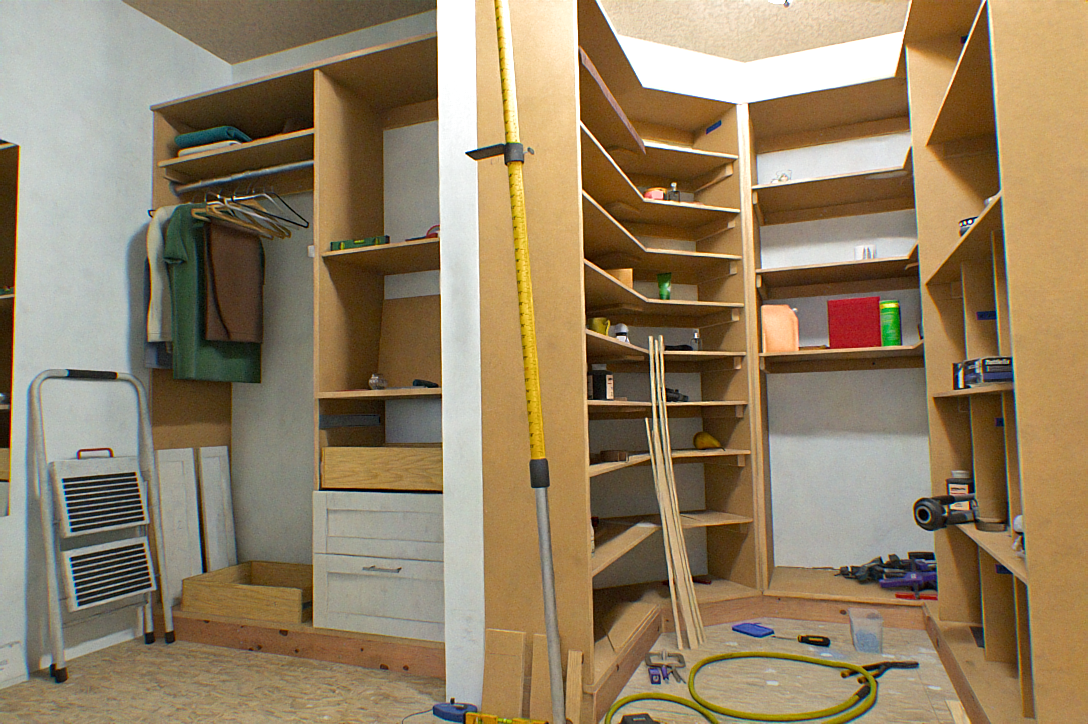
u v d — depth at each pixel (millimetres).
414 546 2211
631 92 2720
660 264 2876
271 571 2878
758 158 3230
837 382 3053
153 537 2690
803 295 3106
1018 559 1489
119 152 2651
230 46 3033
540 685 1800
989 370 1359
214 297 2632
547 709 1777
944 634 2132
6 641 2207
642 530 2507
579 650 1802
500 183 1970
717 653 2324
